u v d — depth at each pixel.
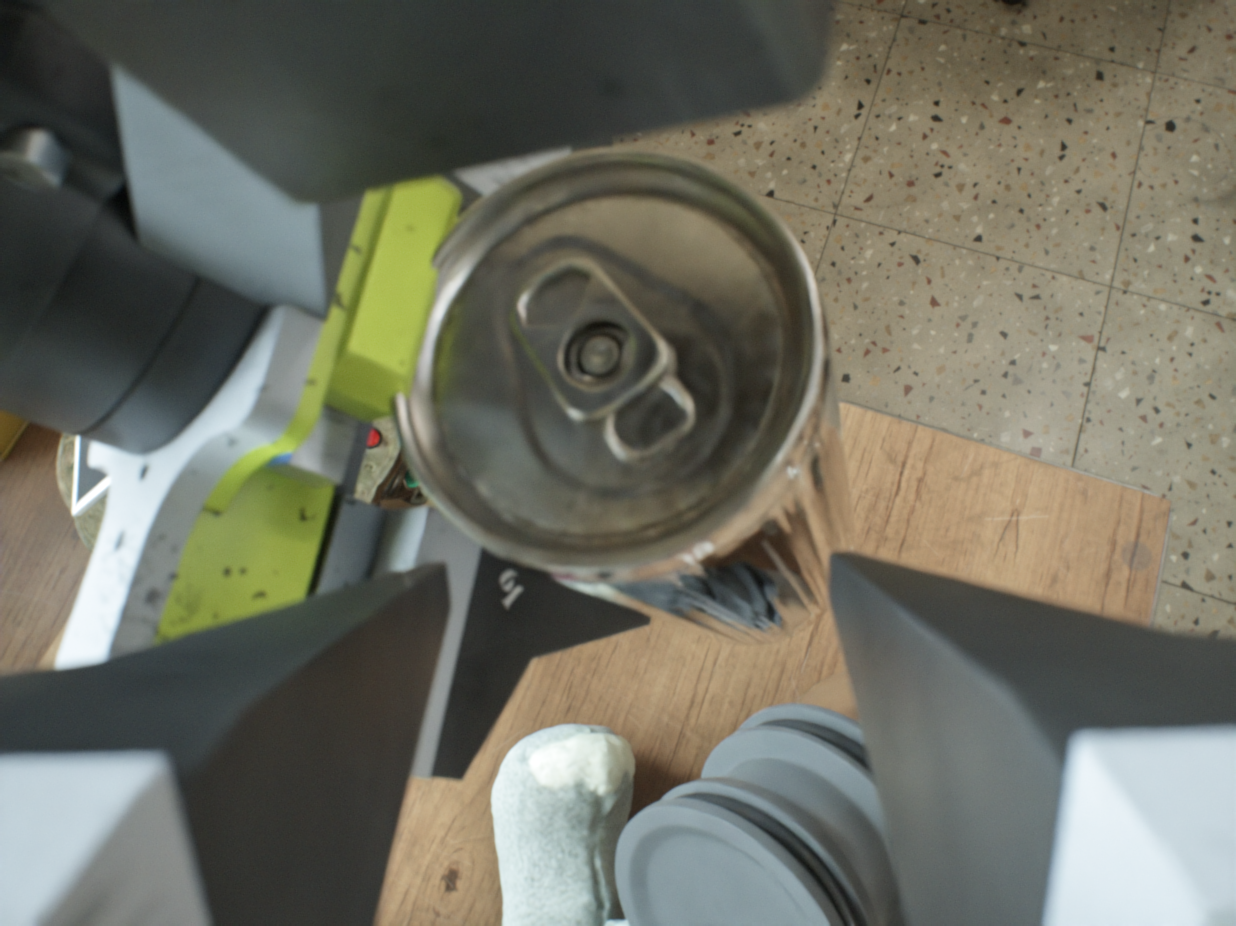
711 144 1.397
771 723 0.325
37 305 0.093
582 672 0.409
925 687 0.069
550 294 0.121
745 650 0.407
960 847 0.061
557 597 0.158
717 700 0.400
